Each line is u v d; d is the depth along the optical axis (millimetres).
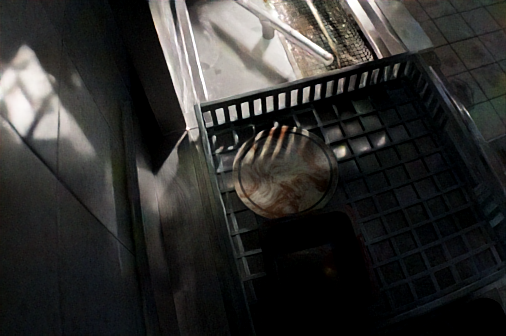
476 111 1856
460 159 768
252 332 561
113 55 875
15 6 400
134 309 527
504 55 2054
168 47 917
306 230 688
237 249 746
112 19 957
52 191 385
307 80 863
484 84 1950
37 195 349
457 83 1975
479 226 696
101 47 775
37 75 424
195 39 1274
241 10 1338
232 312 653
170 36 1100
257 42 1241
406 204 749
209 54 1229
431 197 750
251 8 1226
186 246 759
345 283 666
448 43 2152
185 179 853
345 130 874
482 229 691
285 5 1365
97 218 503
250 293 678
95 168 552
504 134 1755
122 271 532
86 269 409
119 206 619
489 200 681
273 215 758
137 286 580
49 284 315
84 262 410
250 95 854
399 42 1009
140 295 580
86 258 420
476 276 635
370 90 943
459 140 836
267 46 1227
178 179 854
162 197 830
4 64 349
